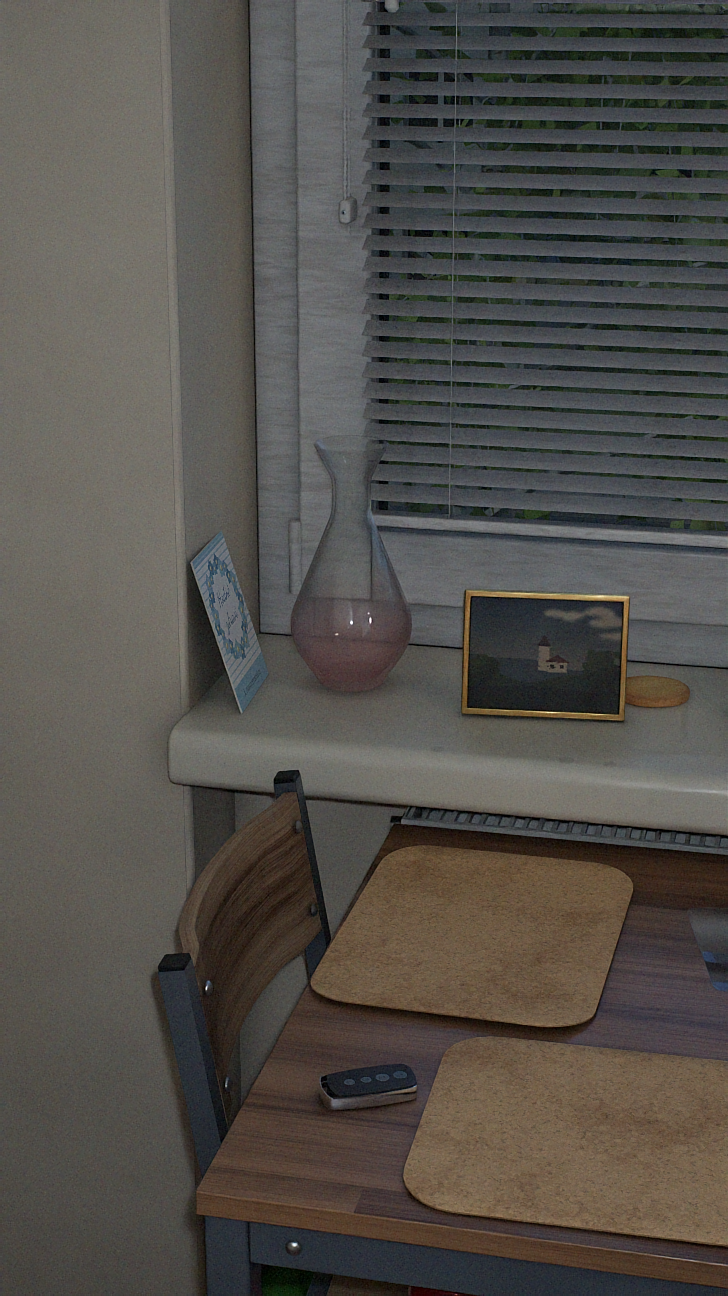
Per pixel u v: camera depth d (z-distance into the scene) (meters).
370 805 2.010
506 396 1.906
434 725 1.837
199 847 1.933
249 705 1.885
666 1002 1.524
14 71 1.710
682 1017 1.503
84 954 1.976
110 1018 1.993
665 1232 1.245
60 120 1.714
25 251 1.759
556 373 1.894
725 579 1.930
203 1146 1.476
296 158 1.896
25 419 1.809
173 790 1.895
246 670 1.903
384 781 1.784
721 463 1.888
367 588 2.016
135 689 1.870
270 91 1.904
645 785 1.731
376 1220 1.267
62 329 1.774
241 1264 1.306
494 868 1.738
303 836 1.767
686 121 1.780
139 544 1.823
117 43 1.682
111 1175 2.053
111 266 1.745
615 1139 1.343
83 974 1.983
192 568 1.826
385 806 2.007
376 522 1.962
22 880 1.965
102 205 1.730
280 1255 1.297
